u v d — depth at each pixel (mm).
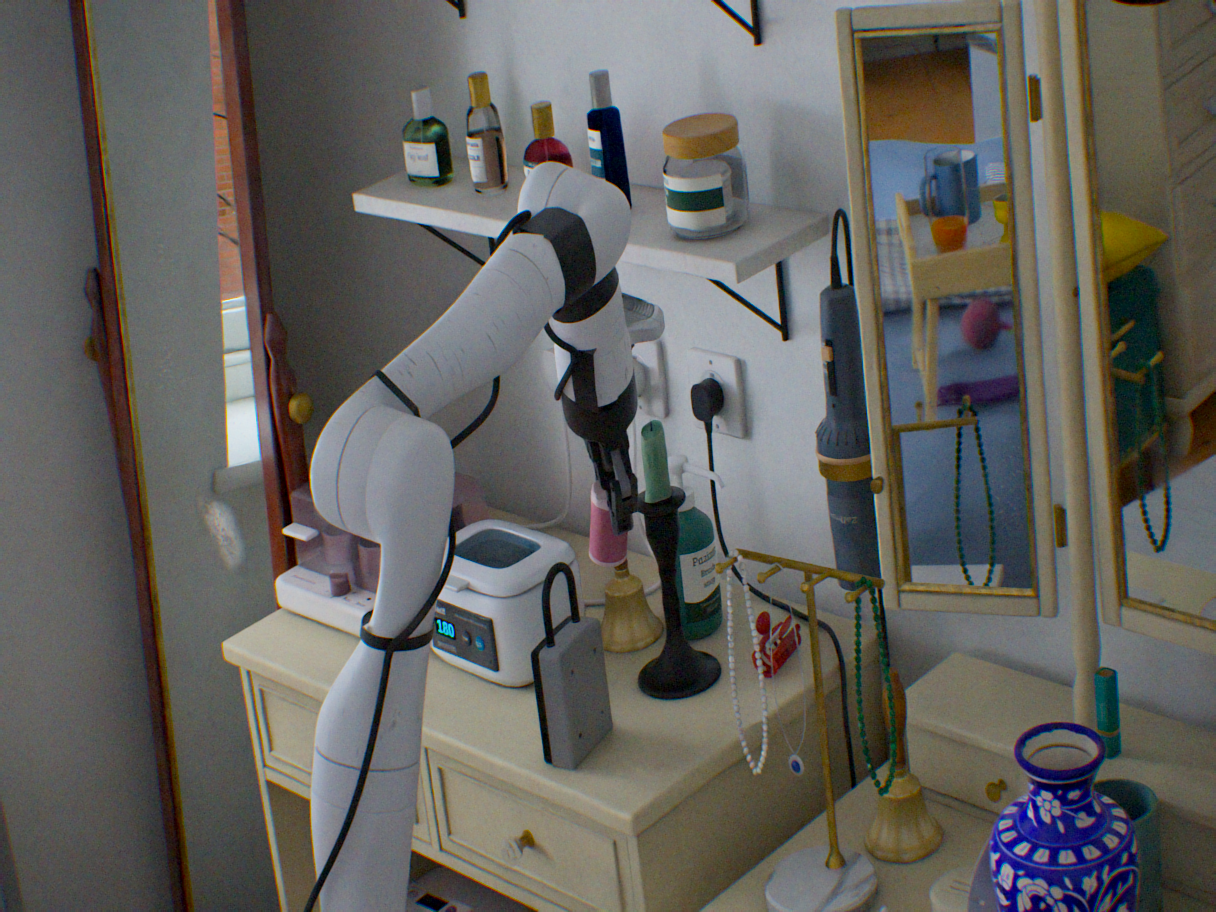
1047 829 1987
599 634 2507
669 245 2547
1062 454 2418
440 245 3075
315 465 1938
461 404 3139
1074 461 2298
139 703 3489
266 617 2927
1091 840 1981
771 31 2546
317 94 3177
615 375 2236
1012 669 2512
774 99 2571
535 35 2825
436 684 2700
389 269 3171
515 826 2564
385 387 1987
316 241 3276
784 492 2734
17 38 3205
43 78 3241
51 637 3365
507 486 3116
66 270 3306
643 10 2679
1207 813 2216
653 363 2823
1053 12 2171
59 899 3432
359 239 3201
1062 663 2498
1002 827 2022
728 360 2727
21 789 3362
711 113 2578
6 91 3203
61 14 3249
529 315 2052
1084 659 2358
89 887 3467
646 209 2672
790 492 2727
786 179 2592
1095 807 1996
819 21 2492
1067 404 2283
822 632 2663
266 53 3236
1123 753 2330
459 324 2024
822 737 2334
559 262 2080
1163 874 2286
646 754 2486
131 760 3492
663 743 2501
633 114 2740
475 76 2782
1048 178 2224
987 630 2563
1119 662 2441
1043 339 2394
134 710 3484
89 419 3364
